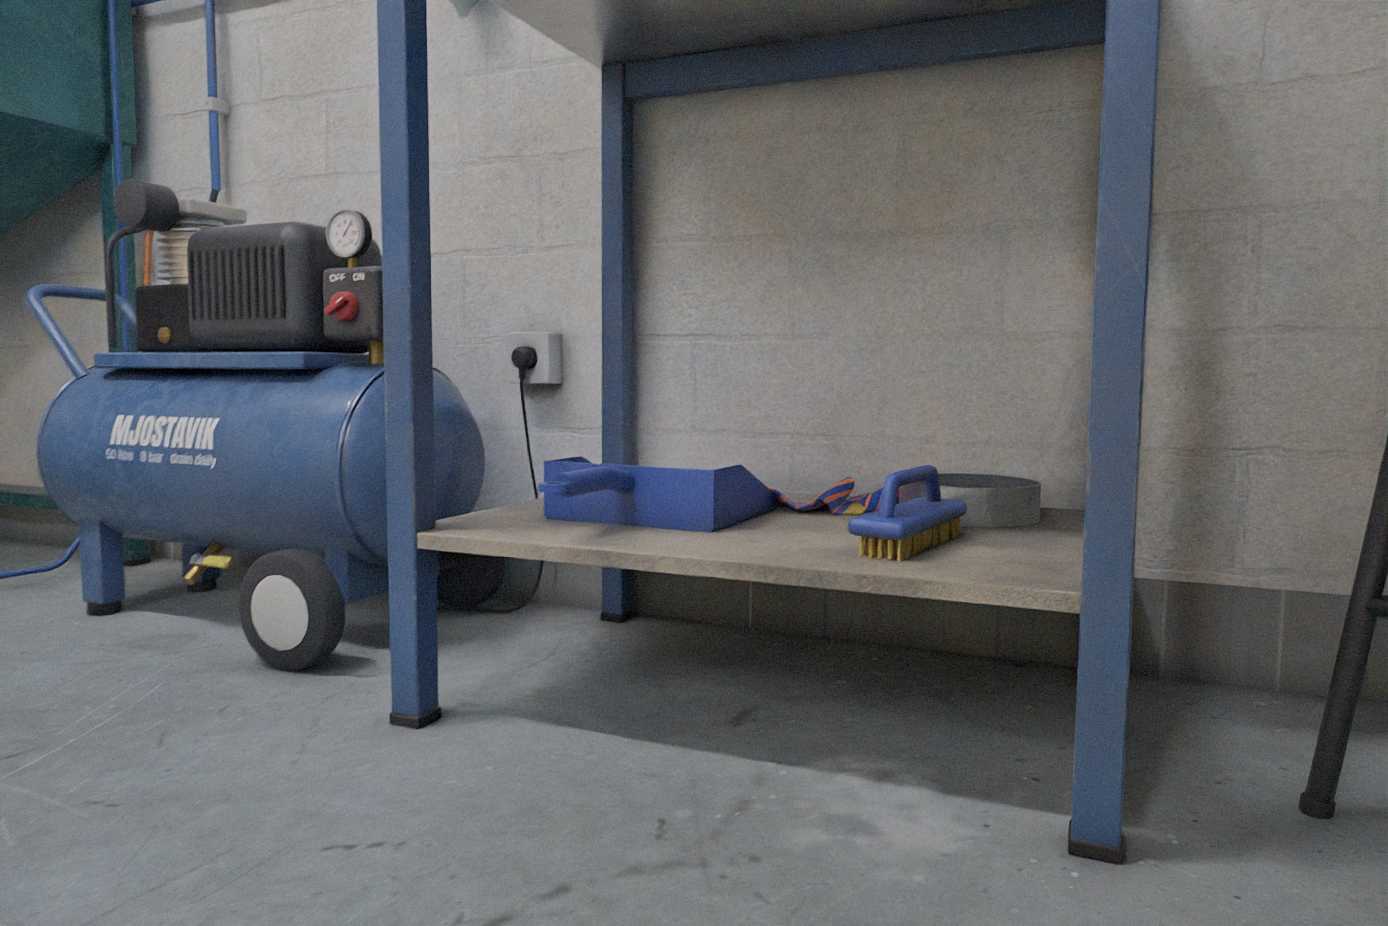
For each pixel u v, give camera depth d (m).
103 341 1.981
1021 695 1.151
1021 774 0.921
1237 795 0.879
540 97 1.524
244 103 1.775
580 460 1.178
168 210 1.410
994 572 0.827
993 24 1.198
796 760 0.951
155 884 0.712
